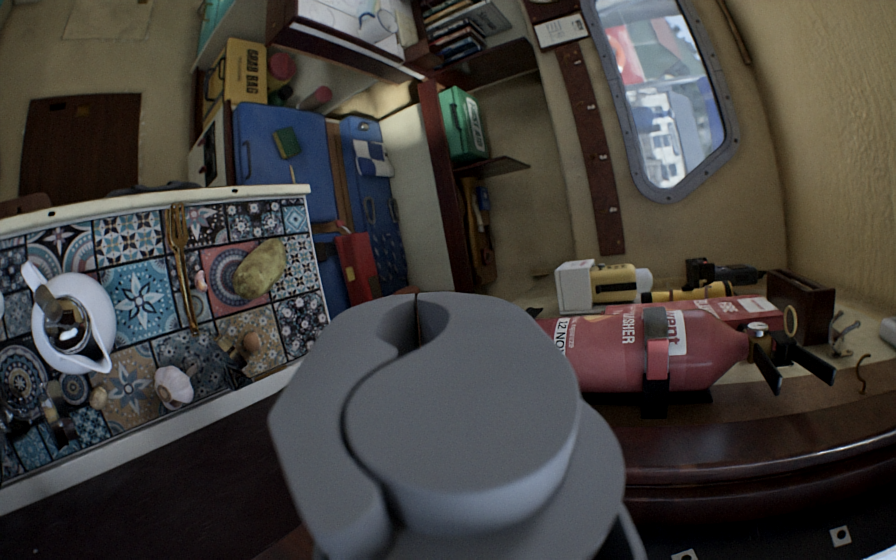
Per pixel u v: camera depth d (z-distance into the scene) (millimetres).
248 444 284
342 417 56
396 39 822
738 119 466
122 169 703
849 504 70
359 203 1107
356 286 974
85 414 191
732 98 460
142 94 718
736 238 534
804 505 98
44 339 131
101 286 221
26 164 354
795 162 373
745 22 344
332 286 967
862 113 163
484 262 1189
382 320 100
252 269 389
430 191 1163
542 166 1189
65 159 495
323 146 959
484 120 1255
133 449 236
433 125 990
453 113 950
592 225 758
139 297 280
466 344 78
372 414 53
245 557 134
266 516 178
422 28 900
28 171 367
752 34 344
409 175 1194
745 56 391
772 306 284
